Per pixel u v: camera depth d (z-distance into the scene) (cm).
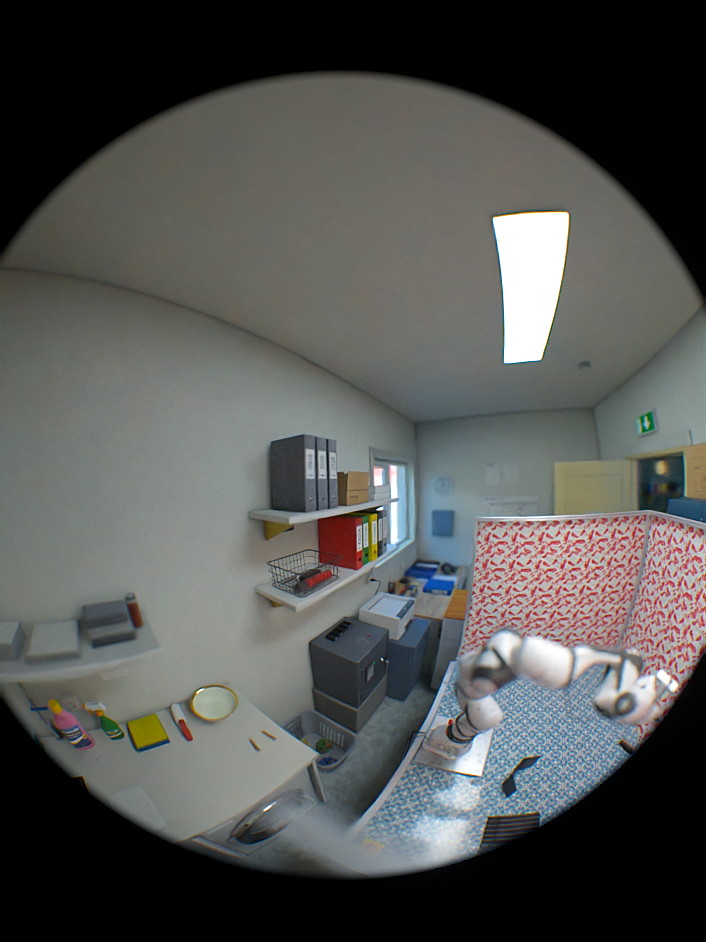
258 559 112.5
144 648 41.5
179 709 52.8
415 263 65.0
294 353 138.7
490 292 72.3
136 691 45.9
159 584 69.9
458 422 295.3
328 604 156.1
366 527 146.4
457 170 21.4
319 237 54.1
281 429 129.9
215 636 85.5
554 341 92.5
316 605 145.7
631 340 54.0
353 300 90.9
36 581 27.9
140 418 68.2
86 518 49.5
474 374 161.4
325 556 146.9
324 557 147.3
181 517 82.0
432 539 315.2
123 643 39.5
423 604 198.8
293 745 50.5
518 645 38.0
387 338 123.7
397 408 264.0
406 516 317.0
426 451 323.4
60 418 40.8
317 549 150.4
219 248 51.3
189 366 84.1
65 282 26.8
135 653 37.8
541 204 20.4
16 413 24.7
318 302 91.7
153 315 65.7
